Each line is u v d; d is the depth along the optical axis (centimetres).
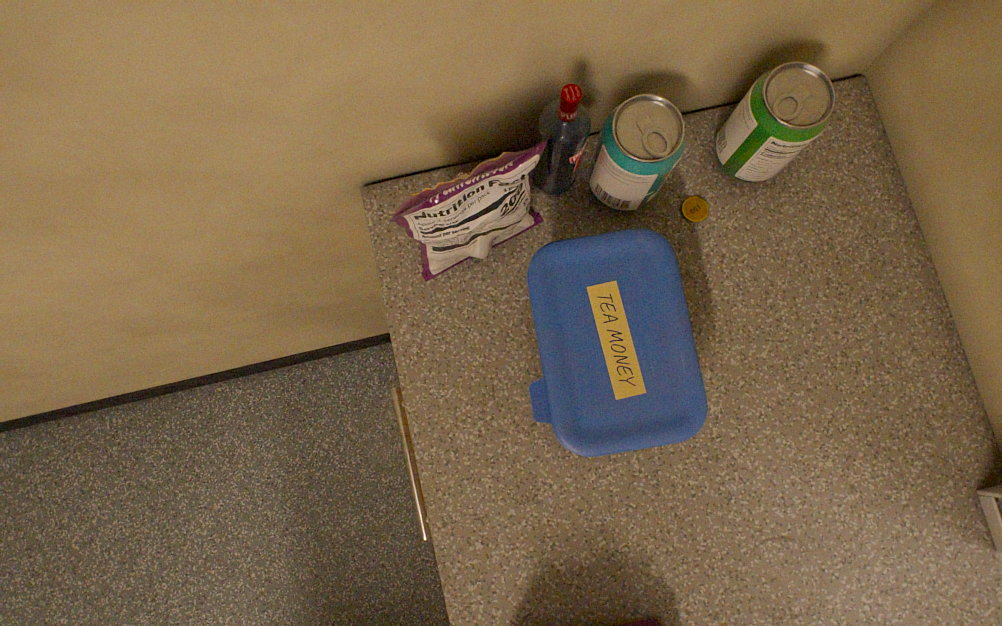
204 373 136.6
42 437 146.4
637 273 51.1
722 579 54.0
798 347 57.3
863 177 60.0
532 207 59.7
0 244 55.5
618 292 50.8
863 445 55.7
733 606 53.6
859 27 53.2
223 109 43.7
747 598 53.7
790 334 57.5
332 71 42.4
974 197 52.2
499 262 58.9
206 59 38.2
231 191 56.1
